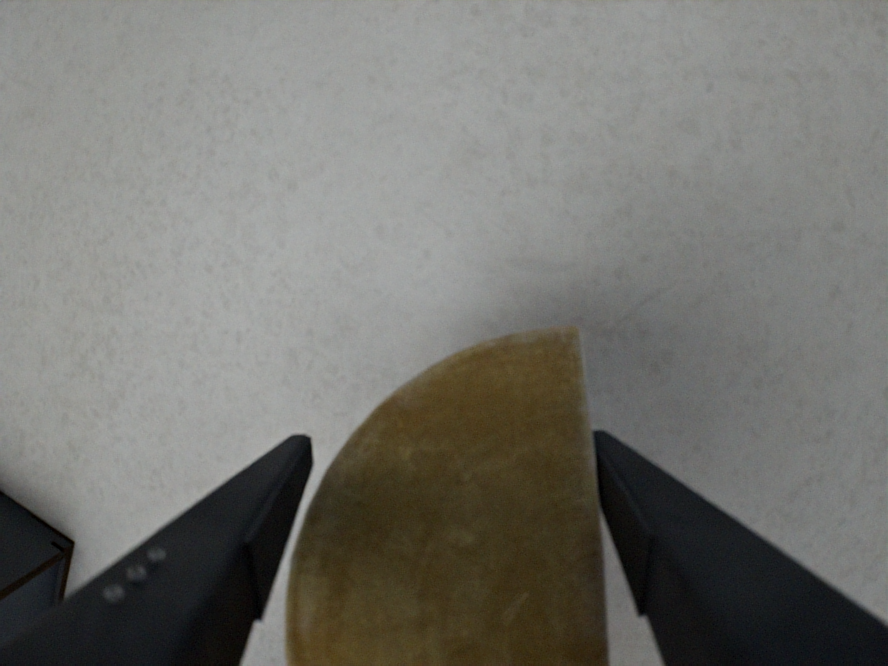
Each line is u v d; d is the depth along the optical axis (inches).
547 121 10.03
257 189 10.74
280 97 10.52
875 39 9.12
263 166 10.68
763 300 9.90
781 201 9.69
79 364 11.56
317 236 10.70
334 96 10.41
